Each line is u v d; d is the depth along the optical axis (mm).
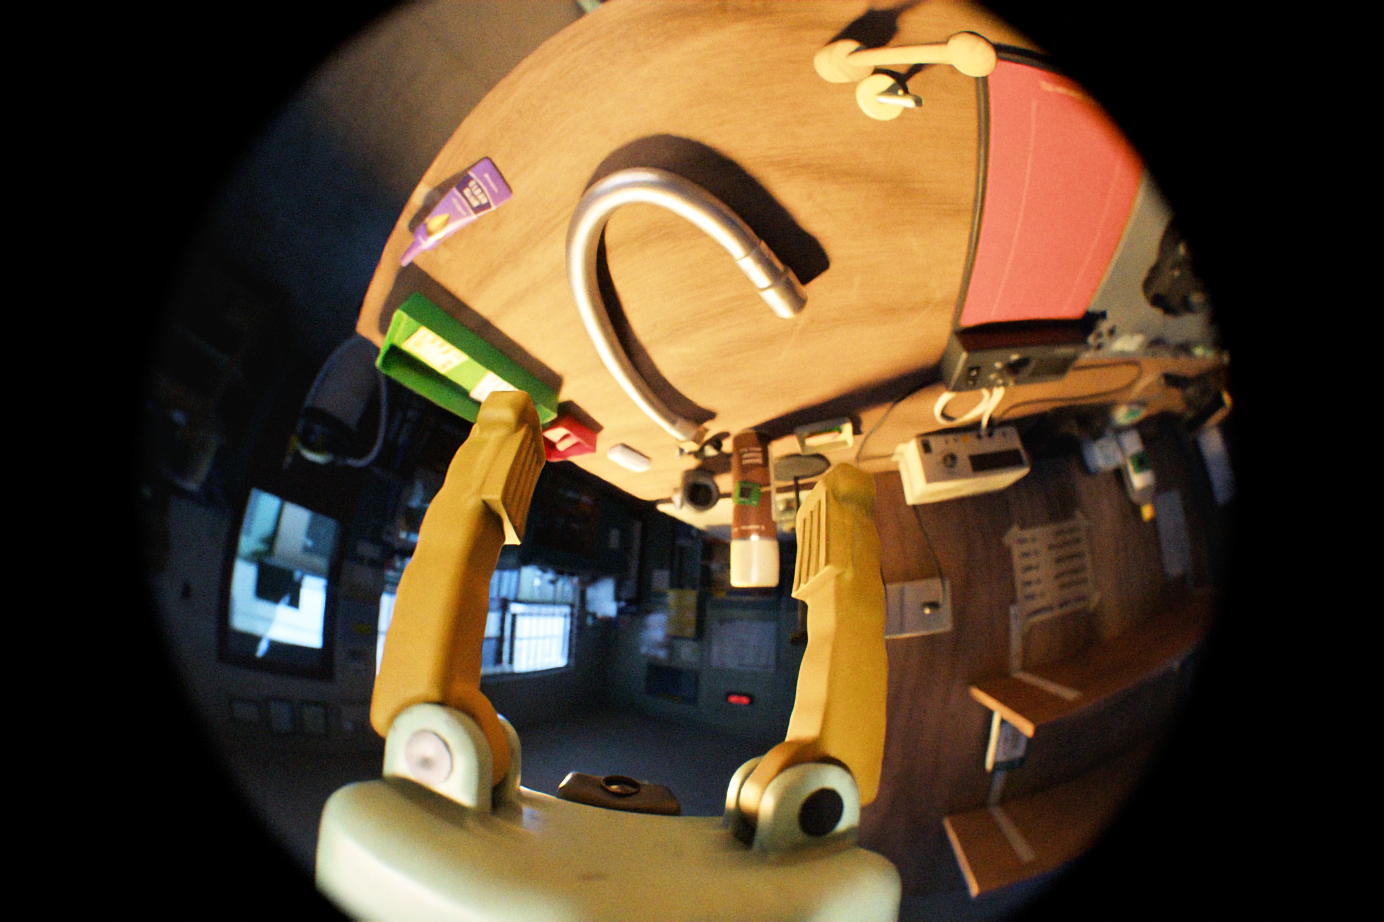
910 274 142
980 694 227
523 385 263
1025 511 312
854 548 71
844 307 184
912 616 338
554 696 2446
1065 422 219
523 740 1773
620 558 3052
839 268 154
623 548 3126
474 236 128
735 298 192
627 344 242
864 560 70
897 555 417
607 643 3398
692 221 124
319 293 534
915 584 353
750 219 133
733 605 2939
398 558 1402
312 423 555
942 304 155
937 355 205
